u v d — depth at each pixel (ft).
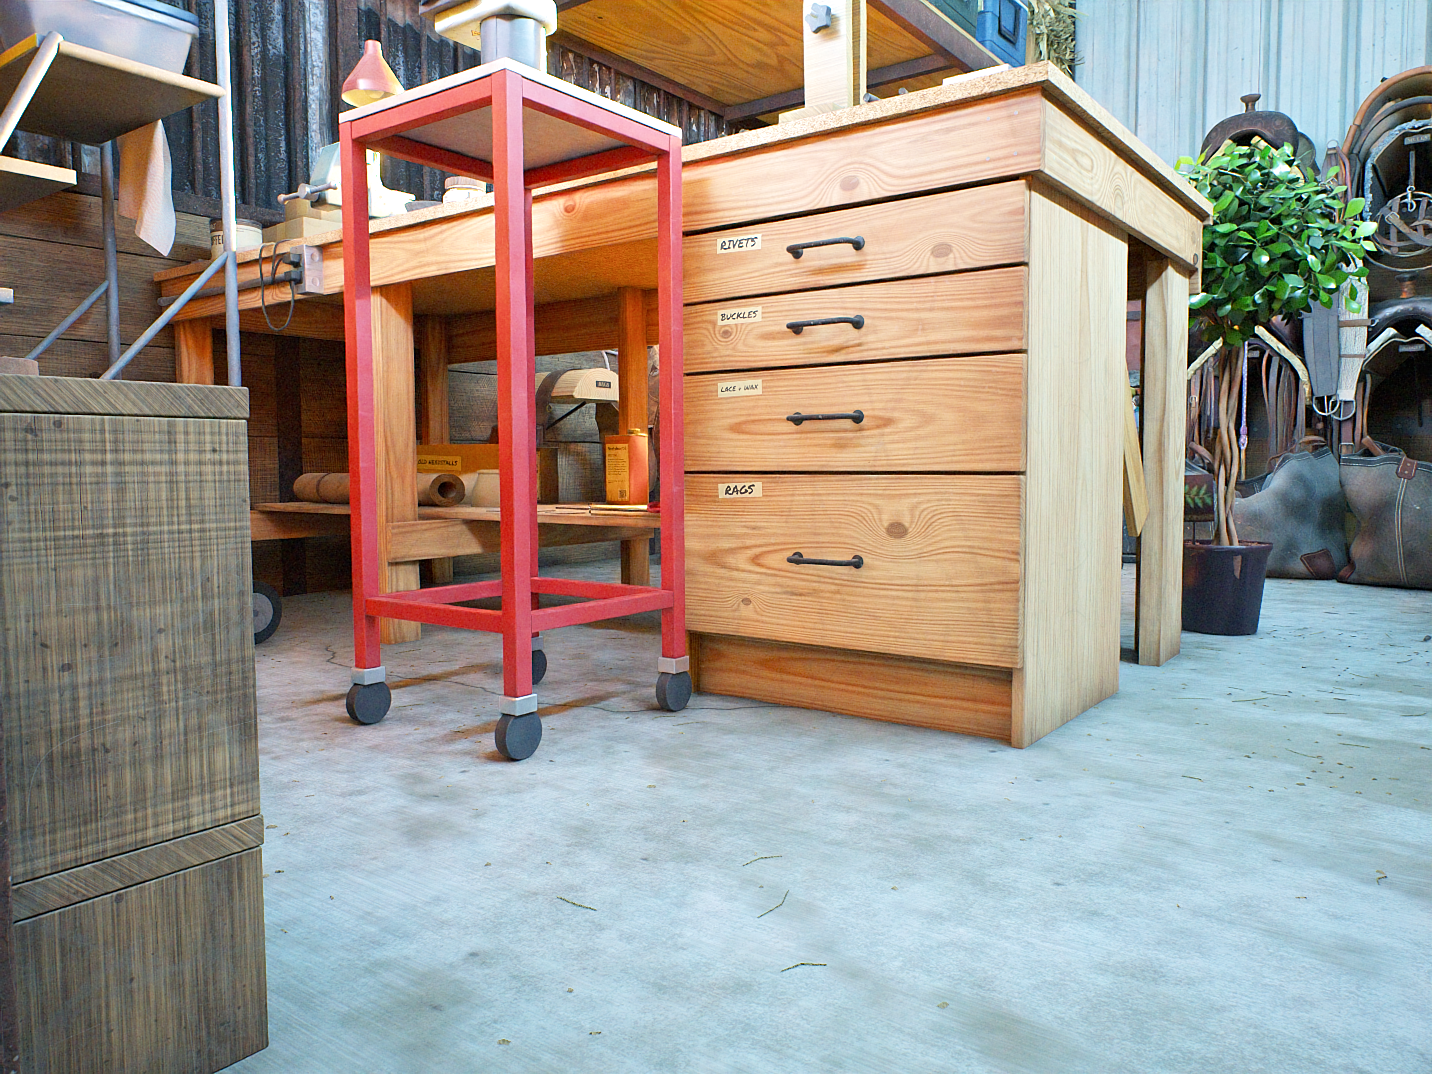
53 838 2.058
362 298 5.316
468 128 5.355
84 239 9.121
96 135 8.555
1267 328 14.795
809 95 5.554
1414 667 6.797
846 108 5.160
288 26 10.877
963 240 4.885
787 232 5.463
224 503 2.311
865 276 5.204
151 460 2.182
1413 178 12.476
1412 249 14.227
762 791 4.318
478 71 4.651
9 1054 1.835
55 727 2.054
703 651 6.164
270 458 10.568
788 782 4.437
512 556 4.698
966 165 4.856
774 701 5.877
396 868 3.518
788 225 5.457
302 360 10.811
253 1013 2.408
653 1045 2.443
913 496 5.113
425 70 11.957
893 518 5.185
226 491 2.313
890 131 5.078
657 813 4.054
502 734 4.709
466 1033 2.498
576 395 11.957
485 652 7.518
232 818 2.351
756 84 15.405
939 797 4.228
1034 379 4.858
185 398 2.234
